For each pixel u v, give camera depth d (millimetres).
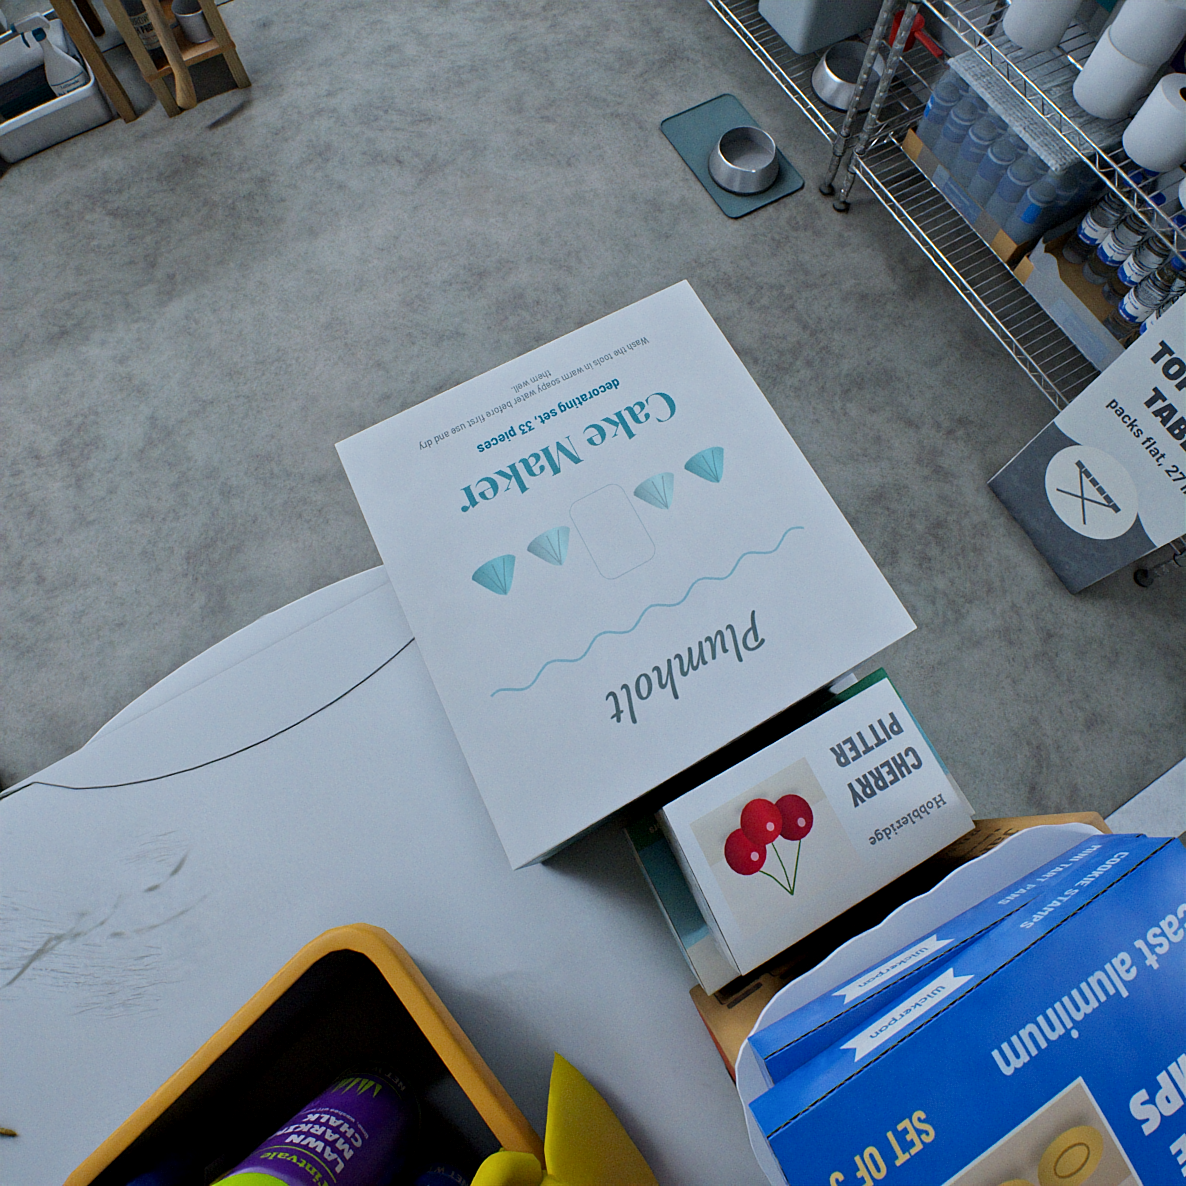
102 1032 464
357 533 1526
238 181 1864
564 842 371
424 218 1818
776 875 352
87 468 1580
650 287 1743
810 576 404
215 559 1507
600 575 403
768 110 1947
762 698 381
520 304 1726
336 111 1949
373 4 2099
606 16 2077
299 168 1878
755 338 1693
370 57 2021
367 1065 447
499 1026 467
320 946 403
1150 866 250
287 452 1592
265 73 2002
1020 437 1604
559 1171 354
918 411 1626
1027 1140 223
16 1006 469
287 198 1843
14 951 480
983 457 1586
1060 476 1369
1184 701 1403
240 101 1964
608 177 1864
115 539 1523
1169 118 1078
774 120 1934
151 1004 470
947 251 1782
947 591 1481
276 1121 445
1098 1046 231
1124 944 242
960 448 1594
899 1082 228
